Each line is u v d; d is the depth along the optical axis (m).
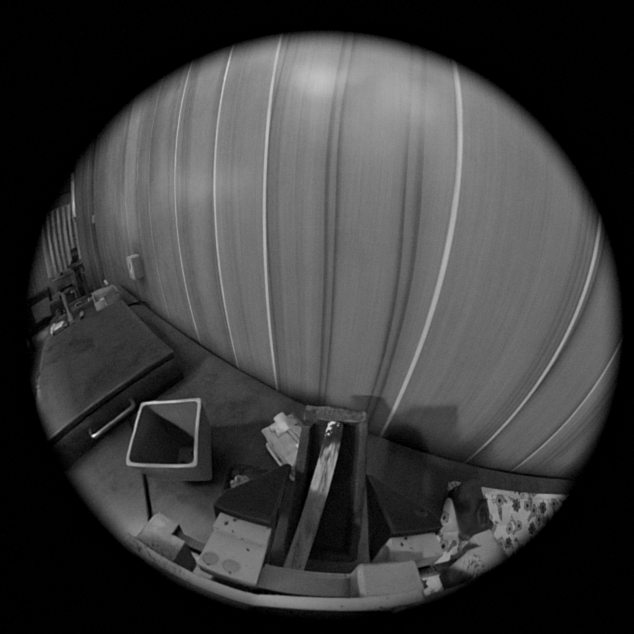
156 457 0.165
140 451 0.141
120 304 0.460
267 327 0.301
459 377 0.190
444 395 0.208
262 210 0.217
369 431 0.298
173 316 0.497
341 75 0.100
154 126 0.229
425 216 0.146
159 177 0.288
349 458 0.127
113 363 0.250
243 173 0.203
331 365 0.272
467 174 0.111
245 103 0.150
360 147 0.139
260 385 0.349
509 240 0.116
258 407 0.307
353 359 0.250
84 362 0.230
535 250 0.106
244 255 0.261
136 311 0.562
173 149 0.236
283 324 0.282
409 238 0.161
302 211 0.196
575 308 0.096
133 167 0.337
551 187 0.072
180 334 0.464
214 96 0.153
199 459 0.148
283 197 0.197
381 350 0.225
